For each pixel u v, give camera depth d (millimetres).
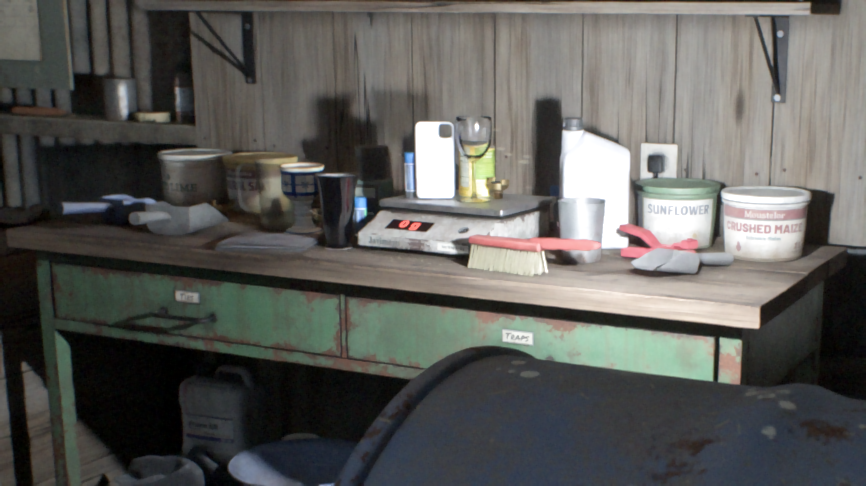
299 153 3262
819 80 2674
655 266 2396
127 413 3430
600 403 1017
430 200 2665
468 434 998
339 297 2546
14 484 3109
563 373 1087
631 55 2834
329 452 3147
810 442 936
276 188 3088
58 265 2844
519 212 2662
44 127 3609
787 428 950
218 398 3197
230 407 3192
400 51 3076
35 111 3659
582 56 2889
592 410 1006
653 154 2834
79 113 3740
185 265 2644
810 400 1005
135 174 3714
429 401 1045
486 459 971
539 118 2960
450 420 1017
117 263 2772
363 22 3102
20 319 3071
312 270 2511
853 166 2682
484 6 2694
